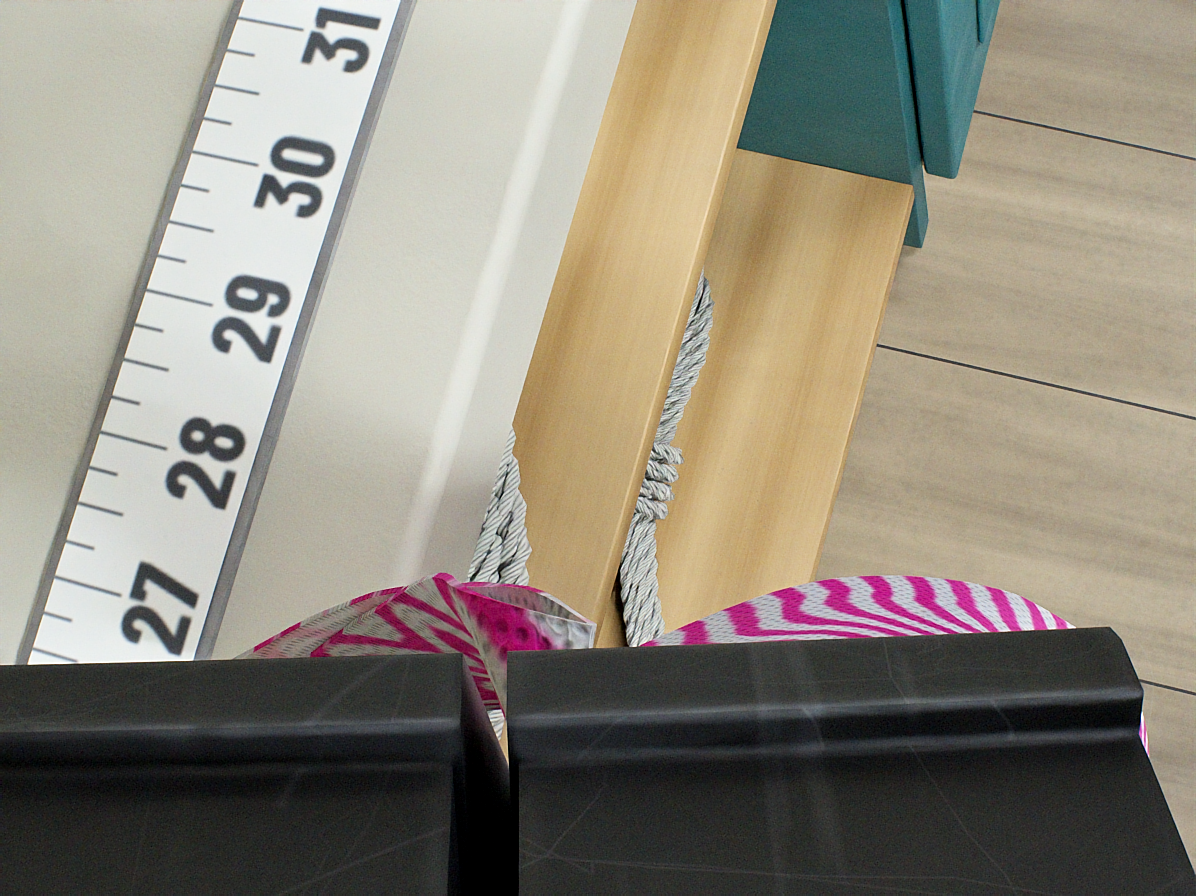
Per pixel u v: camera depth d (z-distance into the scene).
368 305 0.379
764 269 1.201
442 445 0.372
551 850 0.084
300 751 0.088
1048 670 0.090
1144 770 0.087
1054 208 1.293
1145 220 1.282
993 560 1.252
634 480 0.797
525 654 0.092
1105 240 1.283
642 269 0.811
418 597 0.214
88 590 0.374
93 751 0.088
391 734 0.088
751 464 1.178
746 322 1.196
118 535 0.375
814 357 1.185
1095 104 1.303
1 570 0.380
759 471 1.176
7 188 0.397
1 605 0.379
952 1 1.026
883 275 1.189
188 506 0.374
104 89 0.398
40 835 0.085
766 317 1.195
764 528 1.169
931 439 1.274
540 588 0.791
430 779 0.088
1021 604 0.414
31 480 0.383
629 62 0.831
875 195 1.200
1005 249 1.292
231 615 0.371
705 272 1.206
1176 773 1.207
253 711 0.089
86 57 0.400
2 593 0.379
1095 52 1.310
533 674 0.091
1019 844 0.083
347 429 0.375
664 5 0.834
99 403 0.382
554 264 0.406
